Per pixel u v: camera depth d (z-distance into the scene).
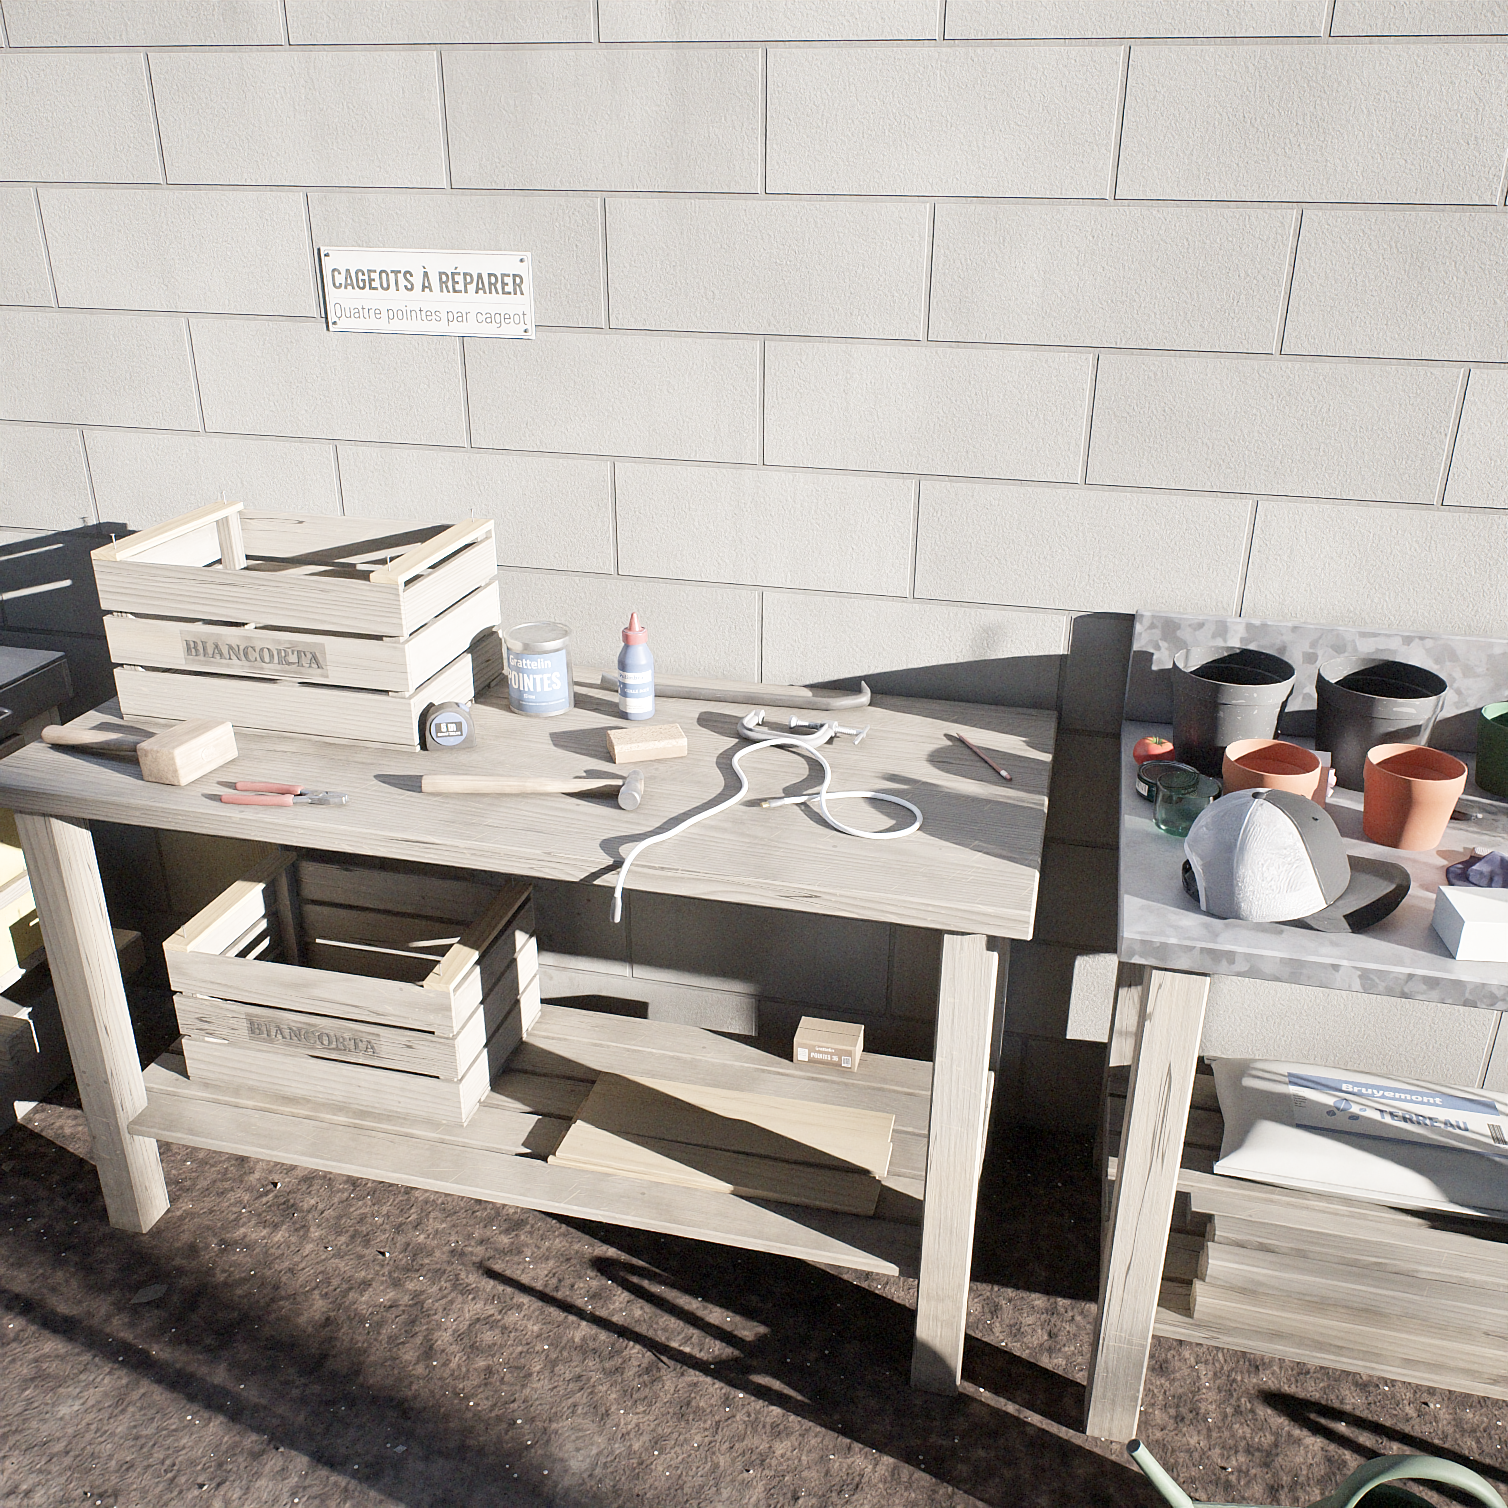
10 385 2.475
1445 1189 2.026
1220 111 1.861
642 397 2.207
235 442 2.412
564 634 2.187
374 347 2.282
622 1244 2.302
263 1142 2.198
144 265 2.322
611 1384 2.044
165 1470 1.908
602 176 2.087
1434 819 1.775
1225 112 1.860
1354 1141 2.085
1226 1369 2.076
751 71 1.980
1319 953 1.572
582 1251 2.287
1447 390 1.929
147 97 2.207
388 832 1.832
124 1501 1.865
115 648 2.119
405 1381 2.047
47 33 2.204
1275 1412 2.006
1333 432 1.985
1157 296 1.970
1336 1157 2.064
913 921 1.691
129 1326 2.138
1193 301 1.961
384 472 2.367
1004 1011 2.431
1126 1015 2.311
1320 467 2.007
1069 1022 2.472
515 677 2.179
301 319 2.293
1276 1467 1.923
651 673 2.164
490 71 2.066
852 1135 2.209
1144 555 2.117
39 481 2.540
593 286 2.156
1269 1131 2.114
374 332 2.271
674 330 2.153
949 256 2.015
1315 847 1.597
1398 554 2.029
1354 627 2.062
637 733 2.063
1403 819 1.781
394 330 2.259
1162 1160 1.753
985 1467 1.920
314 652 2.035
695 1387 2.040
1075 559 2.144
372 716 2.056
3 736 2.428
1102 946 2.397
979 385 2.076
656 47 1.998
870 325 2.079
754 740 2.104
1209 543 2.087
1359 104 1.820
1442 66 1.783
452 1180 2.121
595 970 2.677
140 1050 2.779
